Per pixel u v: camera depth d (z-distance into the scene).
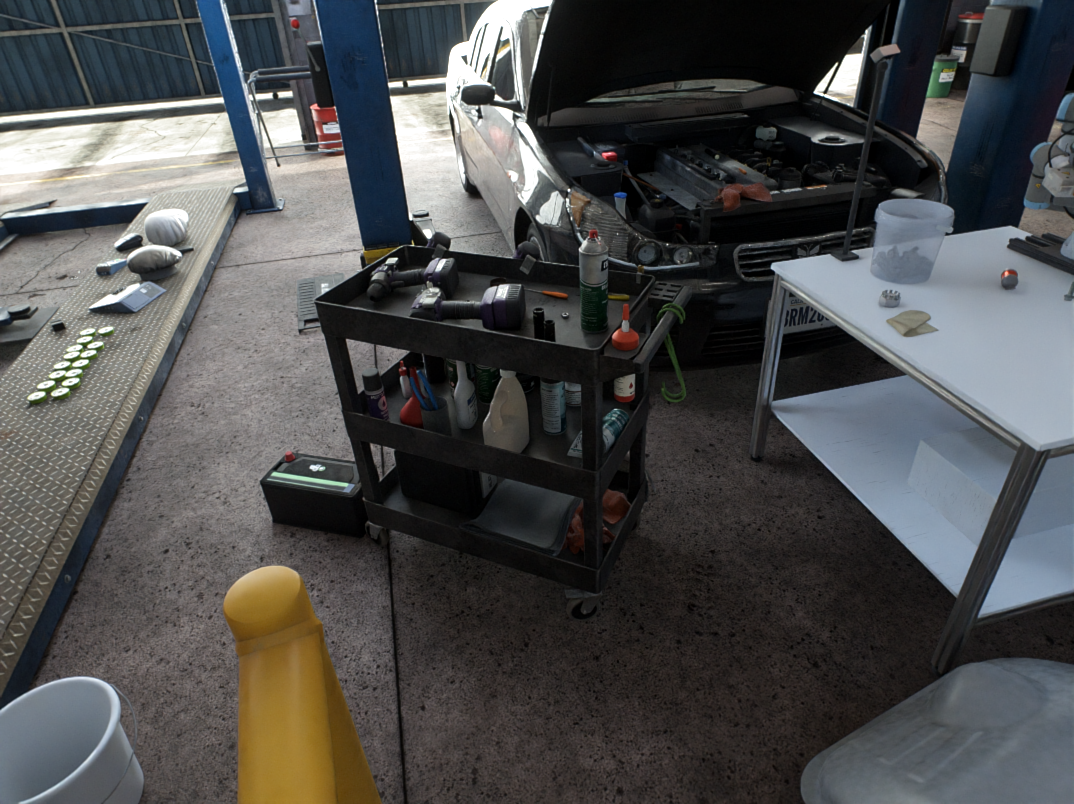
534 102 3.197
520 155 3.145
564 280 1.891
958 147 3.511
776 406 2.409
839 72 9.599
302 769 0.573
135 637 1.995
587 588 1.879
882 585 2.016
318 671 0.677
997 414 1.421
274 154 6.527
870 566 2.078
